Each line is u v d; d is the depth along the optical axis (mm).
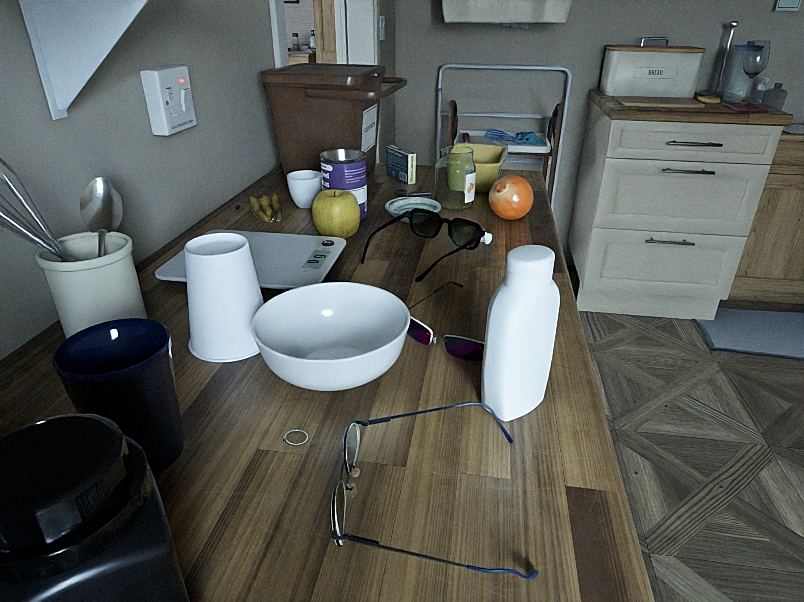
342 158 931
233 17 985
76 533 223
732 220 2163
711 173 2048
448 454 443
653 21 2379
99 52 562
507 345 439
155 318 631
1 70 530
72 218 637
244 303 546
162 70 747
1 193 541
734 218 2159
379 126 2291
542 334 452
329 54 4697
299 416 482
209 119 929
